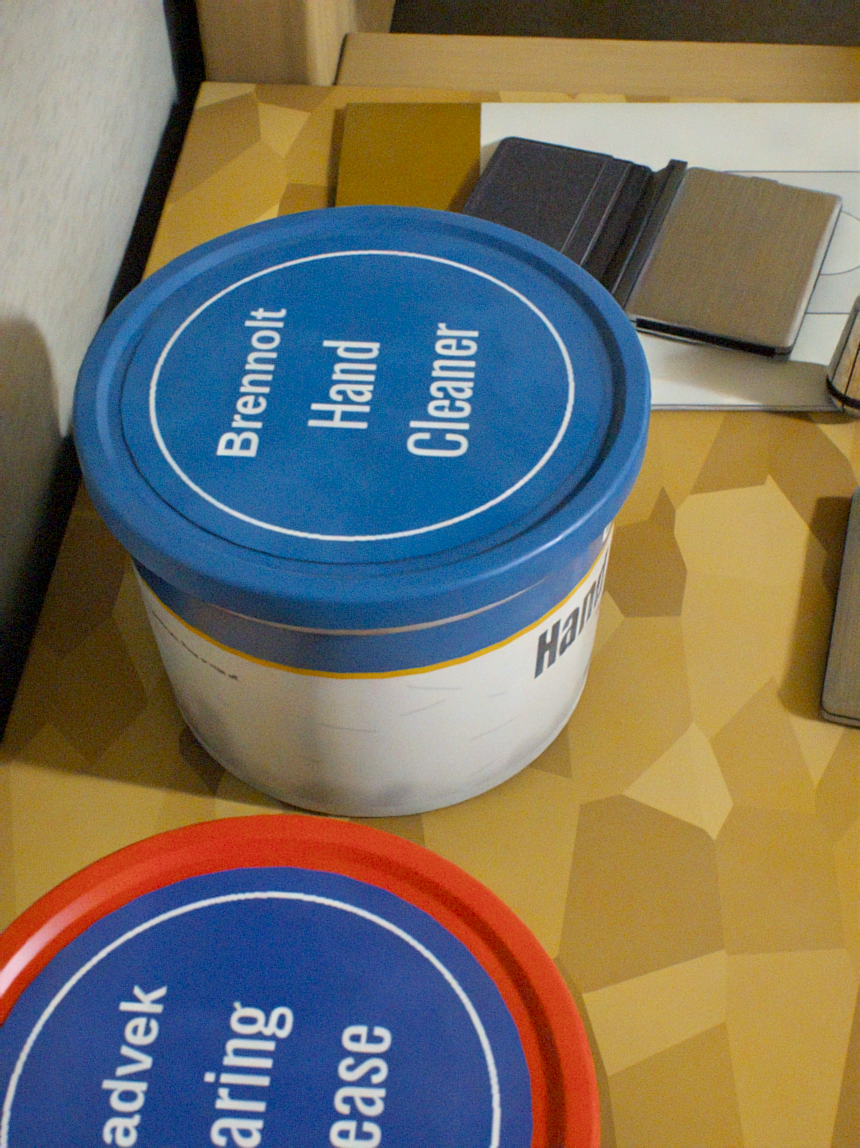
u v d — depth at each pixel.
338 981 0.264
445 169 0.525
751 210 0.498
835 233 0.501
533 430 0.334
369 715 0.341
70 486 0.473
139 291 0.362
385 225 0.377
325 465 0.329
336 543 0.316
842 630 0.398
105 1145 0.247
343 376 0.345
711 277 0.479
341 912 0.272
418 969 0.265
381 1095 0.252
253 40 0.553
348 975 0.264
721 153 0.528
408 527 0.318
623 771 0.381
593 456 0.330
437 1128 0.248
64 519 0.468
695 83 0.592
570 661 0.365
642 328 0.472
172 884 0.276
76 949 0.268
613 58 0.603
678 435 0.451
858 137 0.532
